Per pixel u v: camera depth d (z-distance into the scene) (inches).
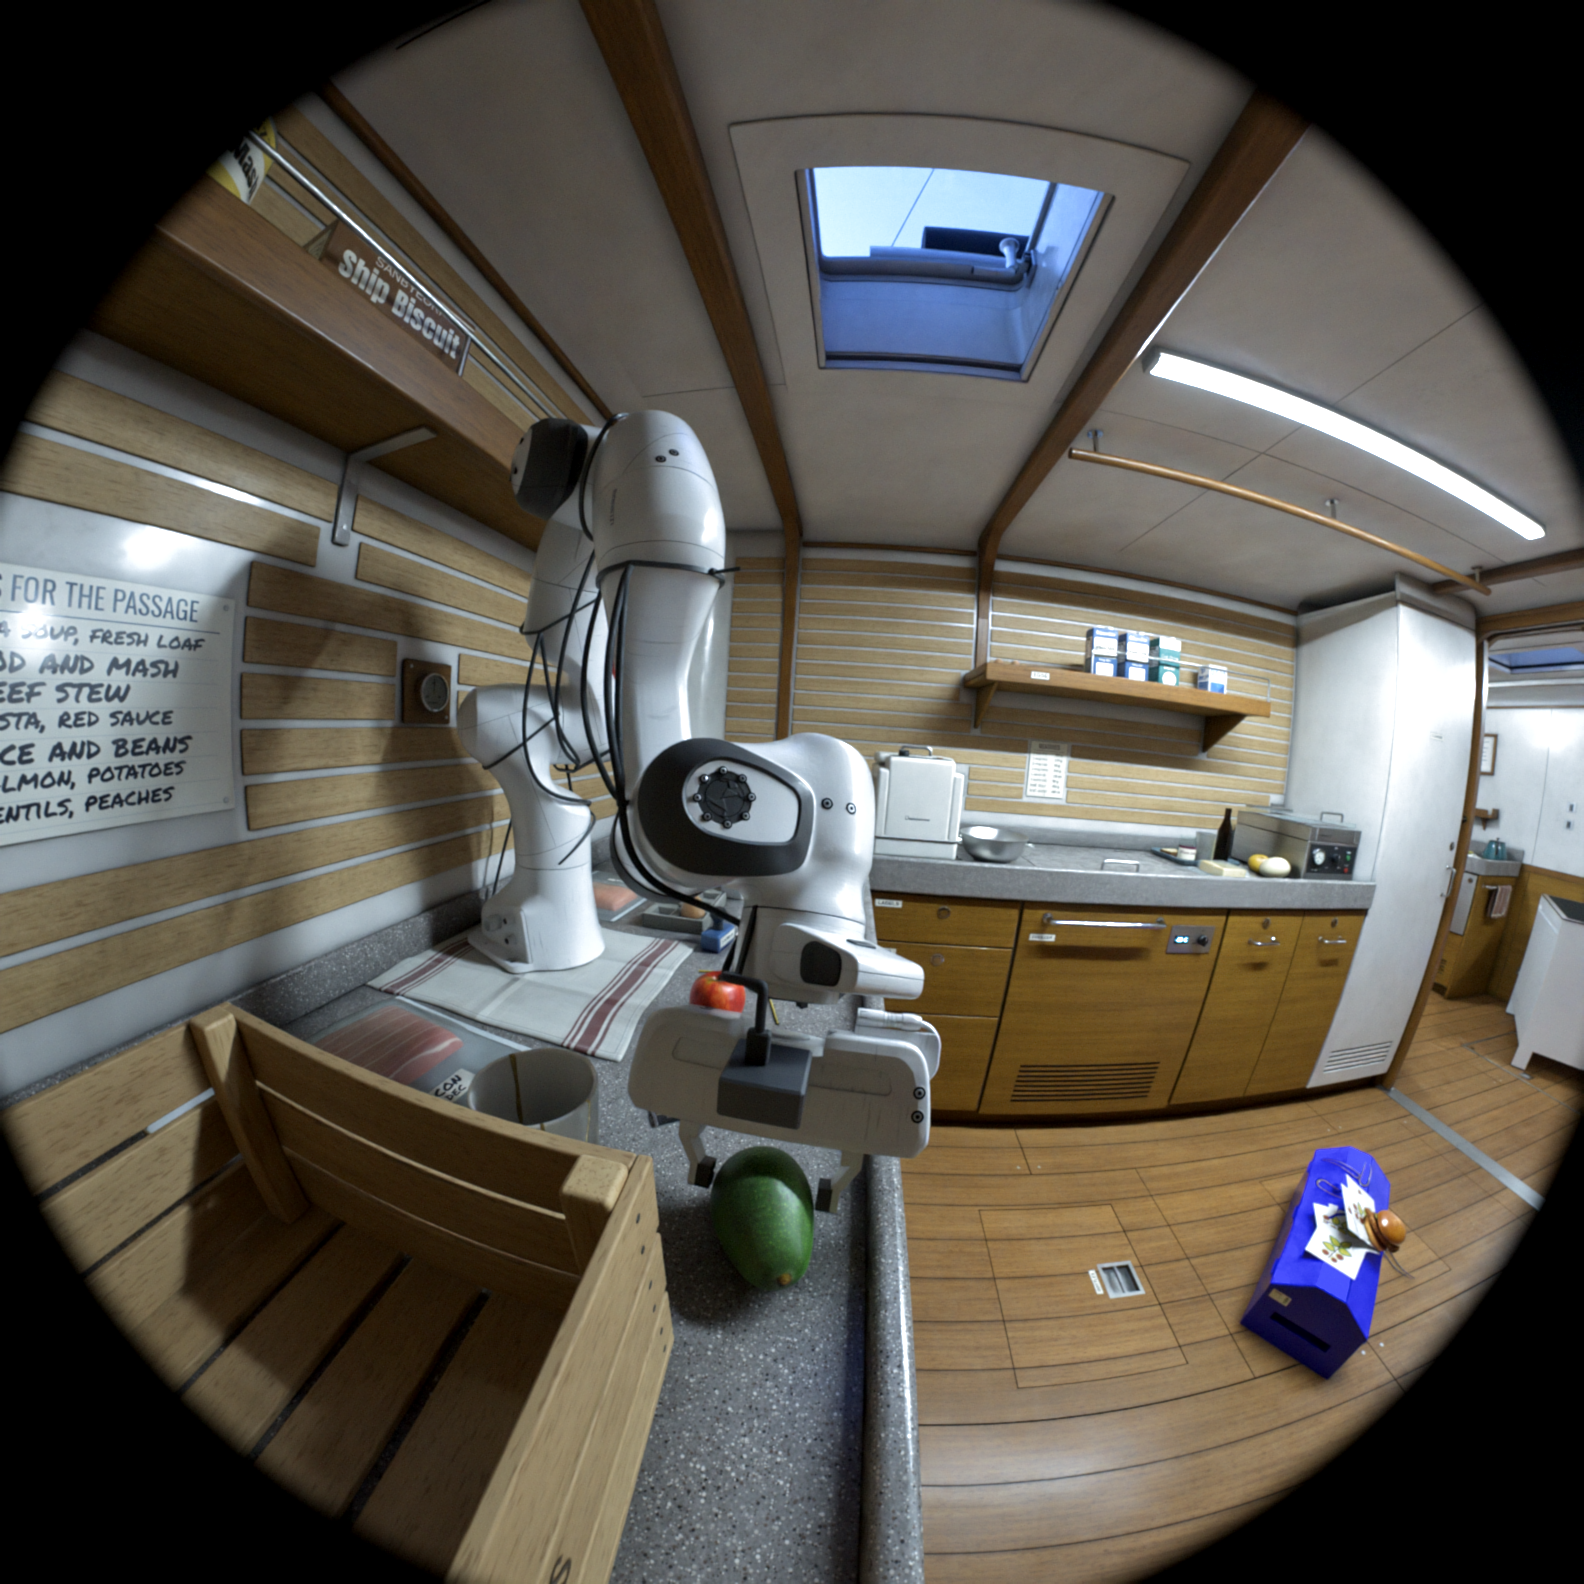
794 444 44.65
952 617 66.02
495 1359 5.94
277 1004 14.27
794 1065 8.95
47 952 6.01
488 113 9.95
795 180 16.03
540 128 11.45
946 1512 14.47
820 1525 3.82
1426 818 40.03
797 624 69.18
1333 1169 29.31
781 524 65.66
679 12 6.95
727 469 50.38
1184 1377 19.86
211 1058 6.23
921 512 57.96
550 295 23.14
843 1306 8.54
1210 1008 47.97
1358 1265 18.33
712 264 20.85
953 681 67.15
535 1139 6.52
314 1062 6.79
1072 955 49.69
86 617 6.80
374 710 19.83
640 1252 5.81
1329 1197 26.30
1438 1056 46.69
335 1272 6.43
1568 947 30.56
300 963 16.01
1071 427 33.36
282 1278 5.75
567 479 14.40
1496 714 62.47
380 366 10.89
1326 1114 44.29
